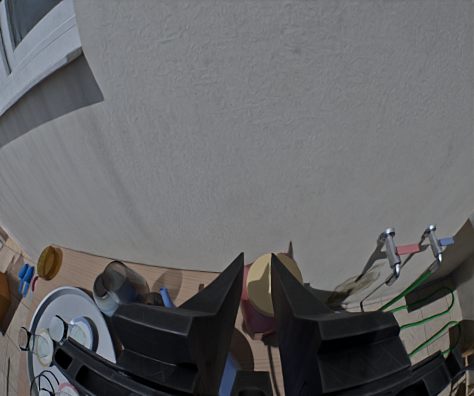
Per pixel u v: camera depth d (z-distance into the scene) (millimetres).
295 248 432
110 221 399
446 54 114
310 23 147
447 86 142
